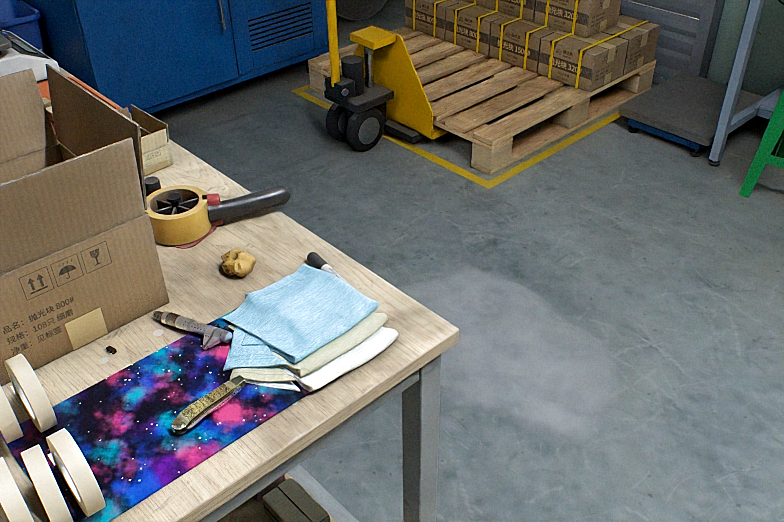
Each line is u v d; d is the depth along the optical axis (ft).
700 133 9.608
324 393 3.074
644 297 7.622
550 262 8.109
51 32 10.002
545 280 7.865
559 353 7.003
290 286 3.540
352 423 3.193
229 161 9.963
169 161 4.558
